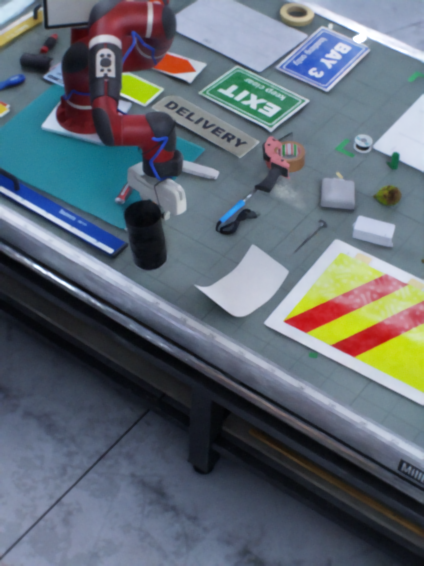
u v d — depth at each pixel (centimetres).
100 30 317.3
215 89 407.1
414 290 347.7
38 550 383.0
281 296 346.0
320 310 341.2
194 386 343.9
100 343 413.2
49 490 399.0
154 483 403.1
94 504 396.2
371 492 321.9
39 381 430.1
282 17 436.1
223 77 412.0
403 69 422.4
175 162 310.7
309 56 421.9
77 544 385.4
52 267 360.6
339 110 404.4
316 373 327.5
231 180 378.3
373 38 432.7
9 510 392.8
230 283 347.0
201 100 404.8
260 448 386.7
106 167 378.4
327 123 399.6
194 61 416.2
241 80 411.0
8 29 424.5
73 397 426.0
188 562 382.9
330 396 321.1
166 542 387.7
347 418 316.4
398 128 397.4
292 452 384.1
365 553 387.8
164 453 411.6
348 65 419.3
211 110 401.4
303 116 401.5
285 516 396.5
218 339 332.8
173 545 387.0
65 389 428.3
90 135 385.8
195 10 438.7
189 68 413.2
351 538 391.6
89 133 385.8
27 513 392.4
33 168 376.7
